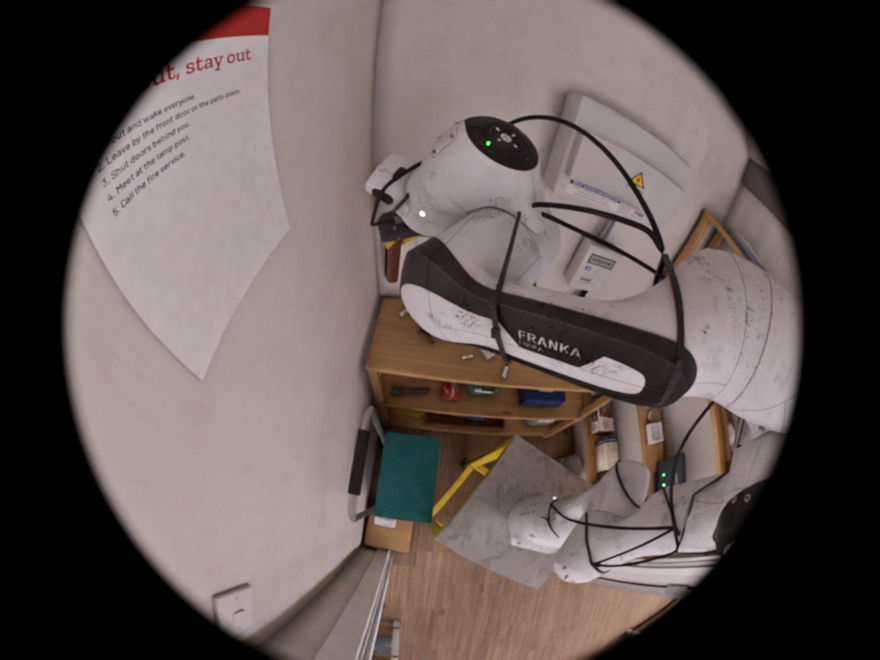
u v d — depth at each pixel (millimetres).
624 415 990
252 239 211
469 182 196
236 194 165
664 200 382
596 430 1004
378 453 1294
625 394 127
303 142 247
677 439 591
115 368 59
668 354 93
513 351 180
